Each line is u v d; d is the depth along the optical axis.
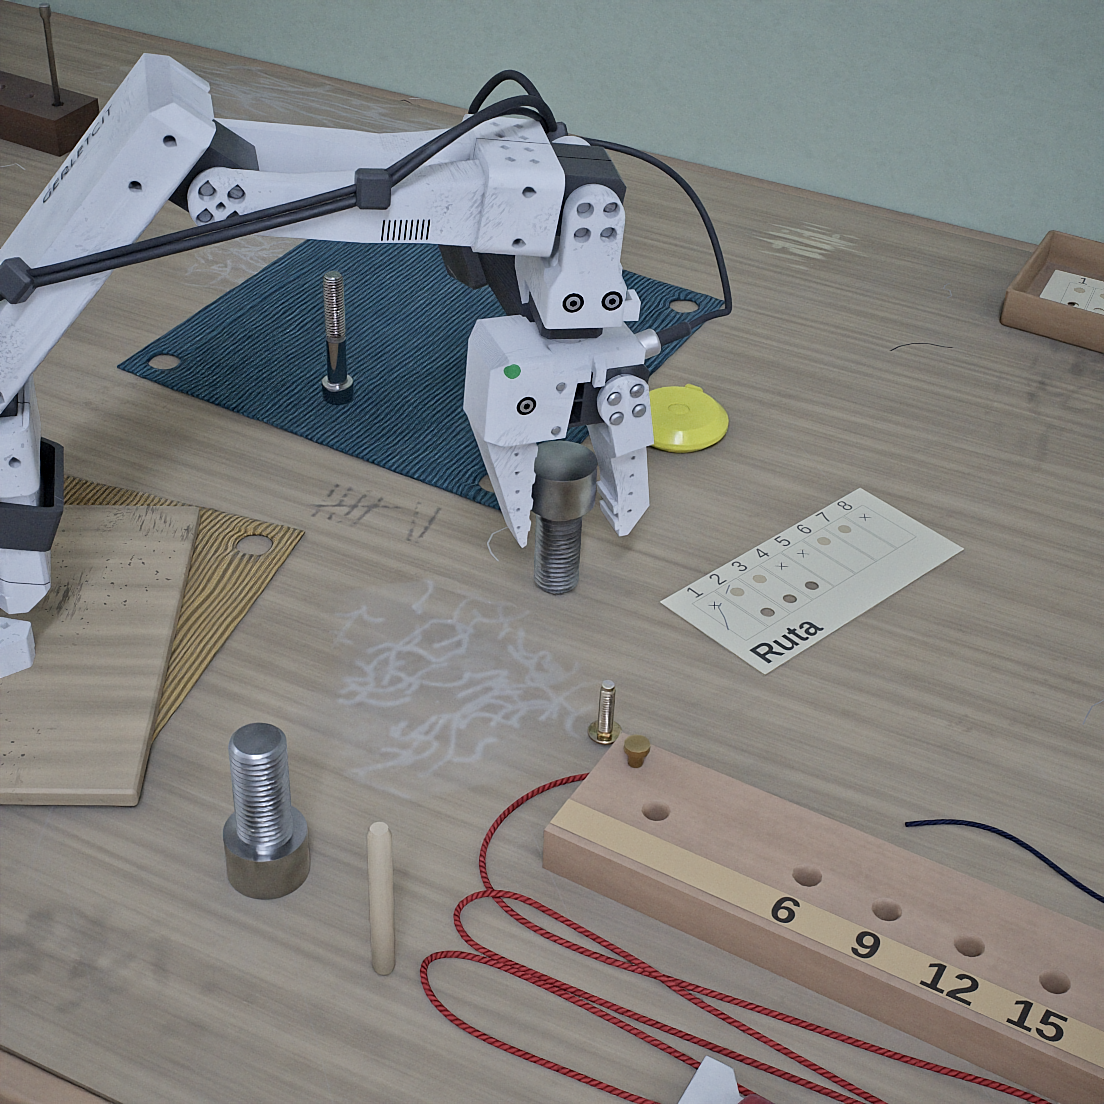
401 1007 0.604
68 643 0.729
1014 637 0.770
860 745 0.713
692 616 0.772
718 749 0.709
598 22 1.117
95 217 0.608
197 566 0.787
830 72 1.067
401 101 1.192
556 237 0.685
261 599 0.773
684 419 0.873
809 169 1.108
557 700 0.728
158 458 0.854
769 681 0.742
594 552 0.807
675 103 1.124
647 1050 0.593
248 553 0.798
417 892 0.644
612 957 0.624
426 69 1.193
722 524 0.827
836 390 0.923
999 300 1.004
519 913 0.638
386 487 0.842
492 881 0.650
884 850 0.641
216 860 0.653
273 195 0.617
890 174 1.086
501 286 0.719
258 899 0.639
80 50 1.243
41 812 0.669
